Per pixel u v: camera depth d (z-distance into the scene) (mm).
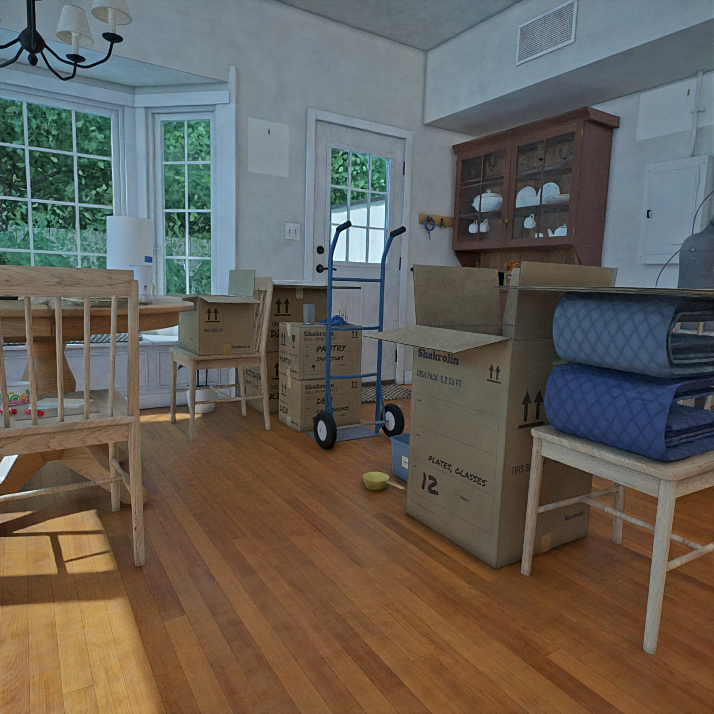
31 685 1112
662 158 3409
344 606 1418
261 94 3616
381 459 2613
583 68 3166
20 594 1425
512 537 1650
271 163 3717
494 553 1629
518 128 3914
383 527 1885
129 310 1477
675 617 1418
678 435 1317
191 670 1170
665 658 1257
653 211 3369
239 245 3670
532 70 3433
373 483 2200
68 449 2003
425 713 1073
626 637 1329
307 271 3958
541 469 1557
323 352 3043
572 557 1717
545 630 1346
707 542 1852
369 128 4085
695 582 1593
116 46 3116
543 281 1566
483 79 3792
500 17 3636
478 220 4331
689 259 2385
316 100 3838
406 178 4332
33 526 1808
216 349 2817
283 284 3225
